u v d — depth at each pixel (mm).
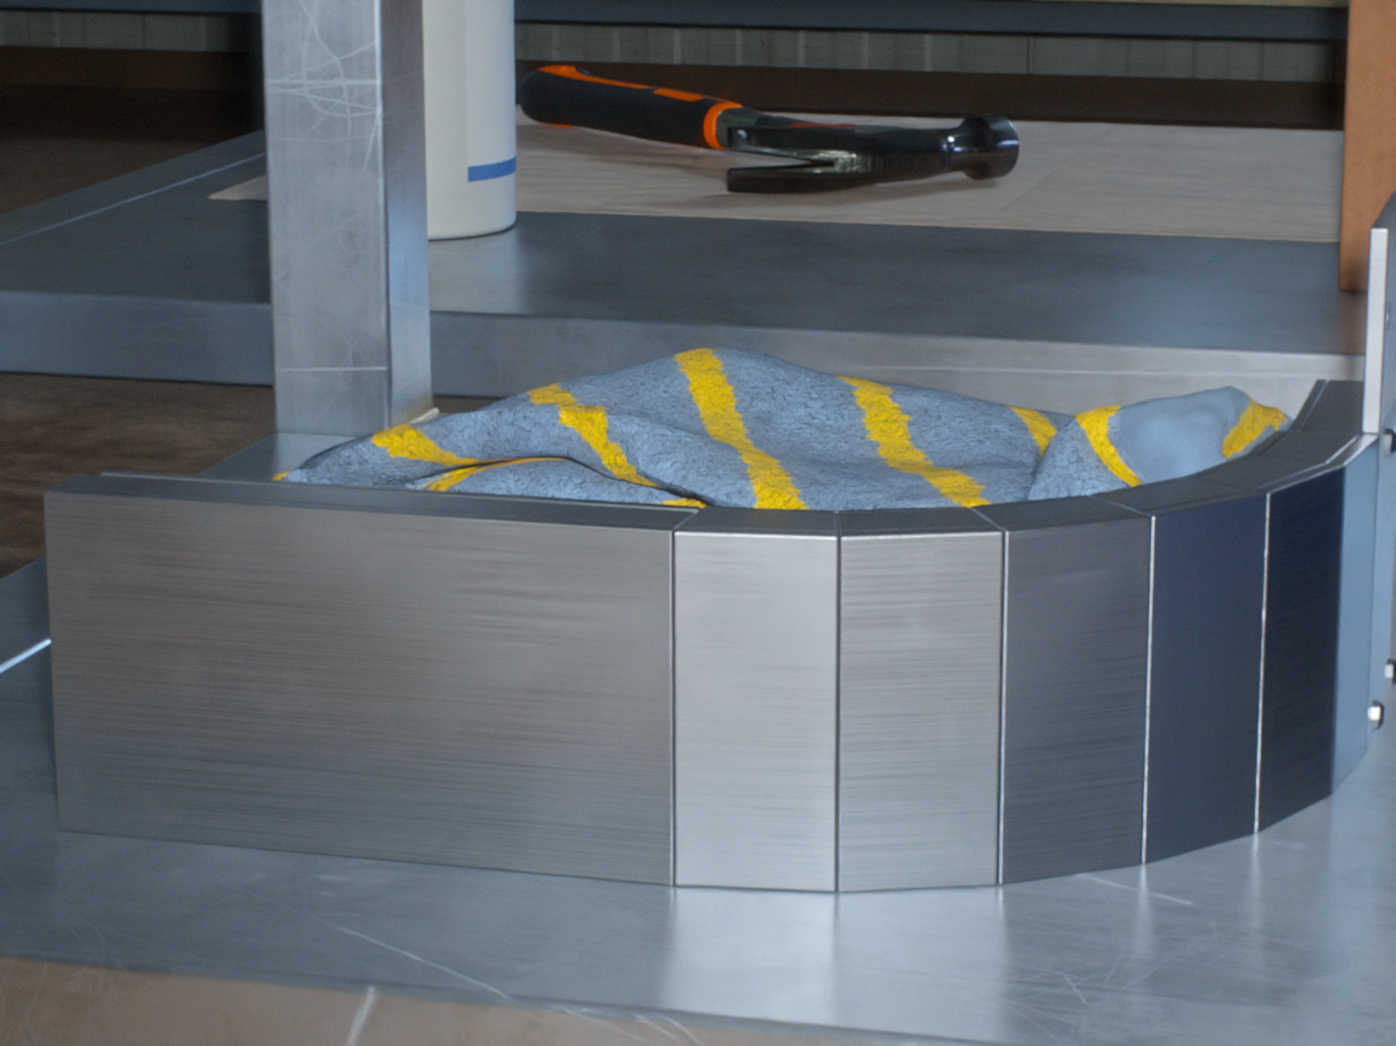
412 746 717
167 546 721
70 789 740
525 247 1546
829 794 700
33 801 763
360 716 718
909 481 828
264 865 722
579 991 653
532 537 700
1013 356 1339
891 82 3977
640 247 1546
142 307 1429
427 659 712
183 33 4193
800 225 1605
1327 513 743
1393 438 788
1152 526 704
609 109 1869
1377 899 700
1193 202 1665
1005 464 865
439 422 883
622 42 4055
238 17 4170
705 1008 644
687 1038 642
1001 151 1718
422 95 1129
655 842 707
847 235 1577
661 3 3426
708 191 1703
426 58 1544
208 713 727
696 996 650
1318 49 3850
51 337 1443
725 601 693
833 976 660
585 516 703
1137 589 705
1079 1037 630
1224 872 716
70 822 742
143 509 721
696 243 1556
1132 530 702
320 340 1119
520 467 881
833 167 1673
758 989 654
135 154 3646
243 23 4170
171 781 733
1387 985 655
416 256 1133
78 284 1457
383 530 708
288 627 718
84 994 674
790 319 1376
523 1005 650
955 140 1706
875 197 1683
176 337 1428
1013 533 692
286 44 1100
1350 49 1409
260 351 1420
